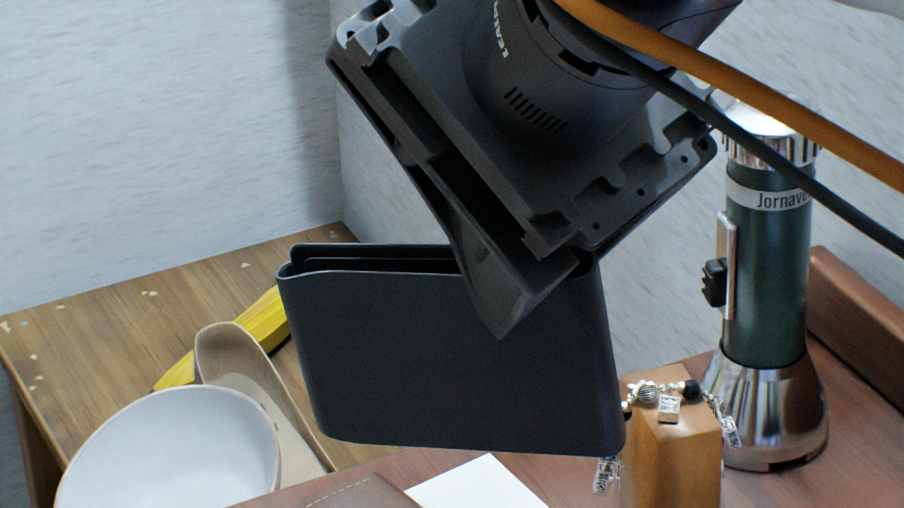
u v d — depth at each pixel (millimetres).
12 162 1750
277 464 1448
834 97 1153
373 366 787
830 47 1144
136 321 1765
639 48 589
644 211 696
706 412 861
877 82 1113
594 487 907
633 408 874
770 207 1023
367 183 1839
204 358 1613
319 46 1824
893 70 1097
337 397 802
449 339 769
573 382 769
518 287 720
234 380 1624
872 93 1120
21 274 1801
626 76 625
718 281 1053
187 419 1531
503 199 670
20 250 1790
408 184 1753
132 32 1743
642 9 592
